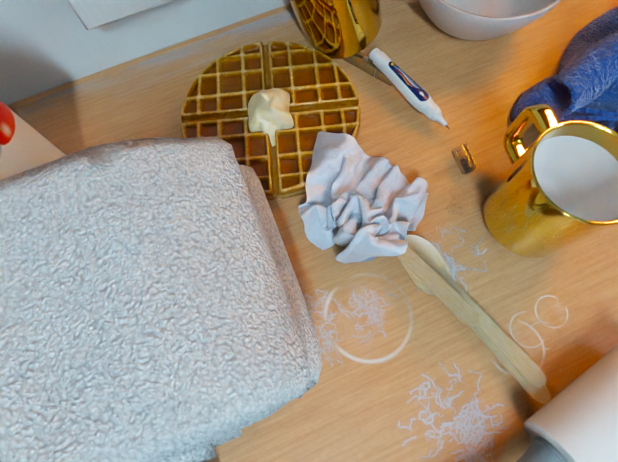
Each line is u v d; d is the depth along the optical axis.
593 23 0.422
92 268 0.191
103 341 0.180
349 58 0.411
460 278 0.342
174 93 0.411
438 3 0.366
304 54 0.407
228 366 0.179
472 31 0.380
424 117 0.395
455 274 0.344
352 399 0.314
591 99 0.345
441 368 0.319
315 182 0.358
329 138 0.367
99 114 0.404
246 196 0.233
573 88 0.336
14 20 0.344
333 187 0.356
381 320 0.333
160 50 0.429
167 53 0.427
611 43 0.335
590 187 0.324
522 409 0.308
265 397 0.180
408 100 0.384
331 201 0.367
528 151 0.286
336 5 0.337
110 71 0.422
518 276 0.342
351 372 0.320
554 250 0.318
